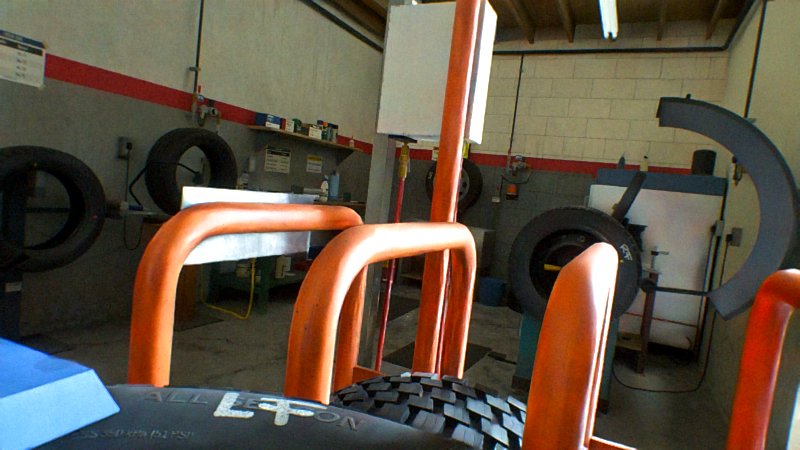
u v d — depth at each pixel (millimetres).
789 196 1791
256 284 3700
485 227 5467
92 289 3030
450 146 953
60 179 2564
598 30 4914
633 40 4778
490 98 5411
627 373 3287
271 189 4396
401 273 5354
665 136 4675
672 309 3734
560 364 381
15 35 2483
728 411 2600
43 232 2731
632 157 4804
